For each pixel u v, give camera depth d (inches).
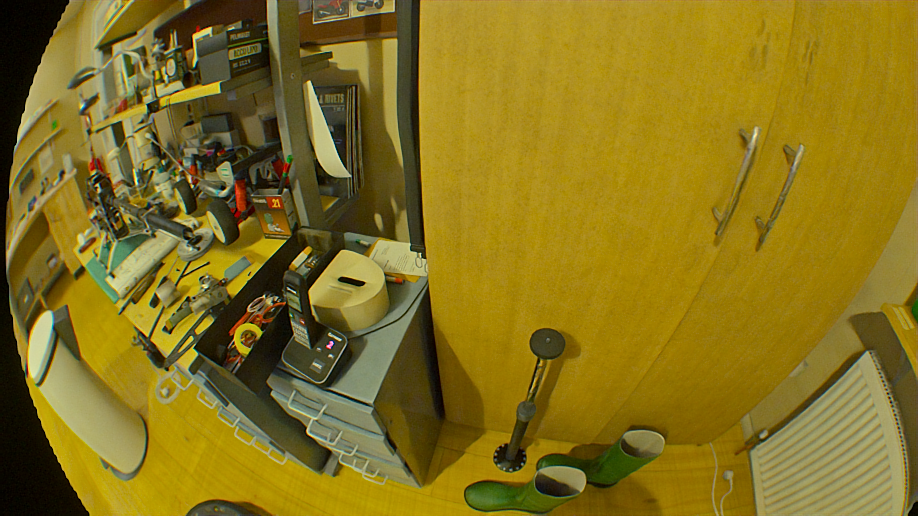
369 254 29.70
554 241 20.66
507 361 29.03
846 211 14.48
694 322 22.75
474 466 37.47
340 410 19.31
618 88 14.66
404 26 14.57
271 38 17.31
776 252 17.81
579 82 14.93
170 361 14.45
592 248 20.40
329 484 31.99
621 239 19.61
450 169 19.16
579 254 20.85
